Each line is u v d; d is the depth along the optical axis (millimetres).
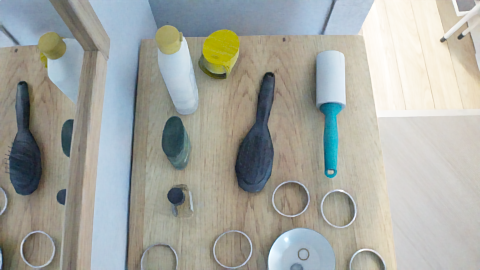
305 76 732
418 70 1767
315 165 675
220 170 672
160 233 636
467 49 1809
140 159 678
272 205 652
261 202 654
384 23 1850
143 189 661
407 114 1692
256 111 708
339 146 687
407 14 1871
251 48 751
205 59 677
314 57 746
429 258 1489
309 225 641
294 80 729
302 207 651
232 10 894
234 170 672
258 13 908
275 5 880
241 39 758
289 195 658
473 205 1558
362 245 630
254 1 864
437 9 1884
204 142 689
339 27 947
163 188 661
